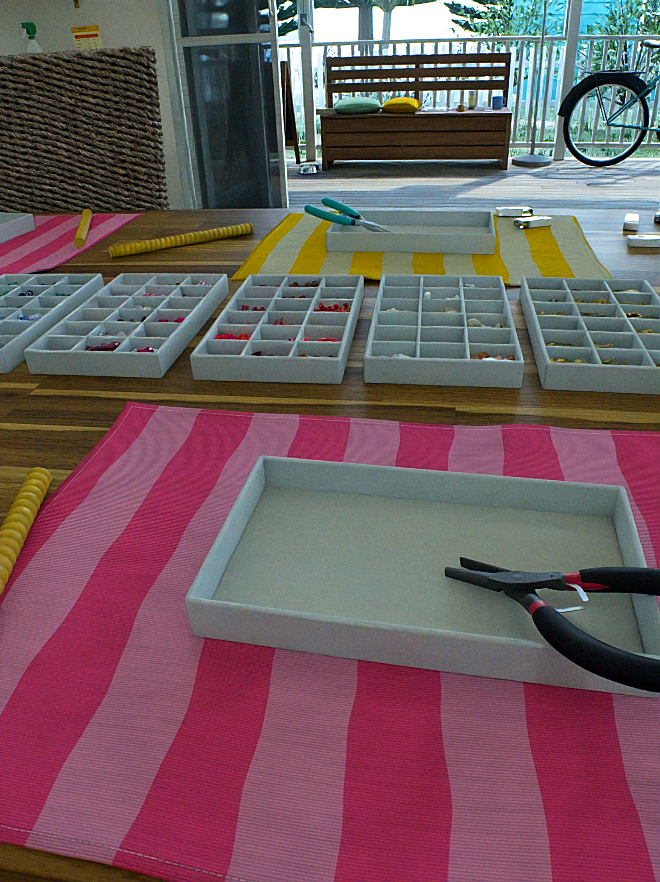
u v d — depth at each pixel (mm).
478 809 241
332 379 537
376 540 367
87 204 1163
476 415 489
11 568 351
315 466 400
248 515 385
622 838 227
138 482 430
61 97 1099
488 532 369
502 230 915
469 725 272
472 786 249
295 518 386
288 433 471
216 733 272
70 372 572
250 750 266
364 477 396
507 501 384
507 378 519
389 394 521
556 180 4824
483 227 916
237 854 230
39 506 399
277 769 258
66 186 1154
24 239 981
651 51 5071
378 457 444
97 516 400
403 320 616
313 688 290
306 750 265
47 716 282
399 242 834
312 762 260
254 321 633
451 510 387
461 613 319
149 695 288
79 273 825
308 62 5464
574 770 251
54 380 566
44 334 597
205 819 241
